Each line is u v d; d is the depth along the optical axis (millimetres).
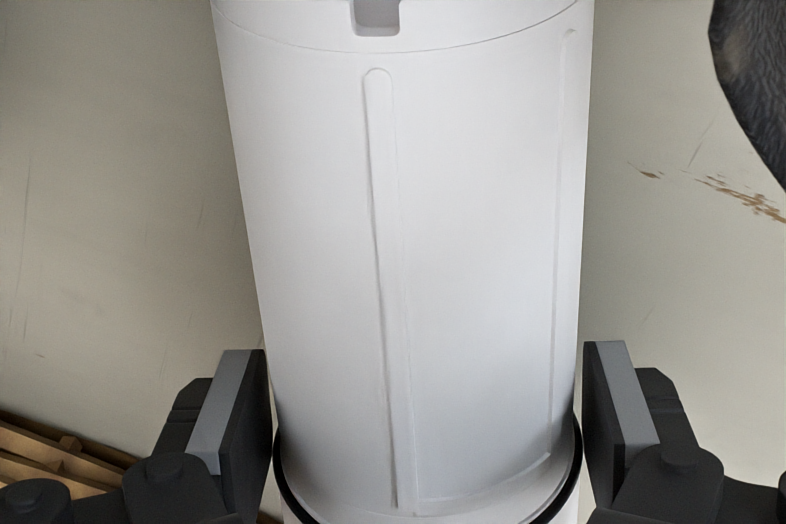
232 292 232
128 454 272
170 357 248
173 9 194
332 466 178
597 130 190
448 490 175
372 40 130
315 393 170
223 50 147
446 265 149
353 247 149
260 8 134
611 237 203
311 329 162
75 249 234
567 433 189
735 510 154
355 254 149
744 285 203
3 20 203
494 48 133
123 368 253
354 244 148
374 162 139
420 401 163
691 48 178
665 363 218
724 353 213
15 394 267
